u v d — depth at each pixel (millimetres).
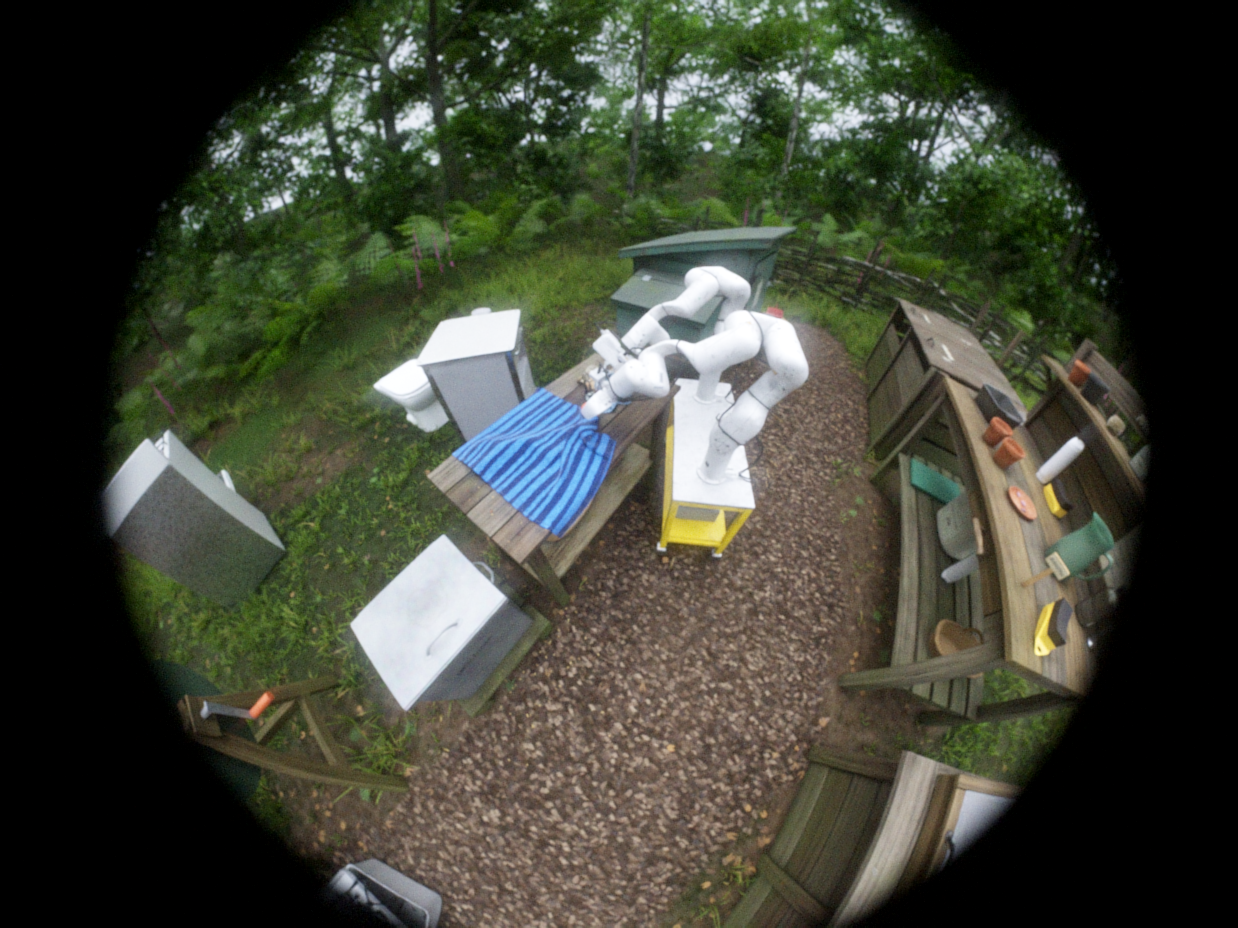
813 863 414
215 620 878
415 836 567
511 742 880
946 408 1143
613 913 449
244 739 317
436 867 497
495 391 1269
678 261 1564
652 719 961
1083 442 549
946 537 1045
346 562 1285
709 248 1361
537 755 856
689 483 1075
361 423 2061
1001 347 2591
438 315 3232
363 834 508
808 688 1000
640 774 824
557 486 821
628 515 1598
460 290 3908
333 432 2024
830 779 648
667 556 1439
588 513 1294
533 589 1312
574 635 1181
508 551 704
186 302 4094
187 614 849
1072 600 372
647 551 1457
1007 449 699
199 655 732
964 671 494
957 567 898
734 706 981
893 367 2036
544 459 891
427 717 900
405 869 456
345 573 1275
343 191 4244
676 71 10621
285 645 959
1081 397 517
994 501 645
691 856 605
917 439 1390
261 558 1137
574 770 828
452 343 1179
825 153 12205
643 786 794
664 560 1423
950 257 8476
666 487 1486
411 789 695
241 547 1018
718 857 593
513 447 890
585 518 1277
